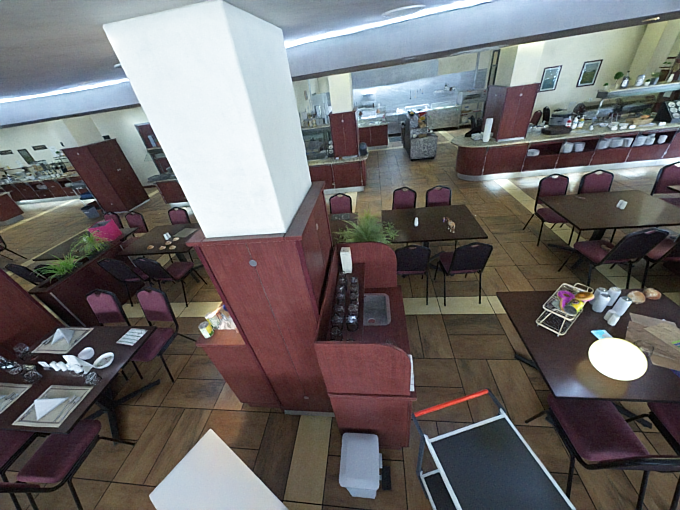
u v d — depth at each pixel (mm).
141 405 2708
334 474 2025
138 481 2157
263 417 2447
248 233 1325
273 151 1185
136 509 2007
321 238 1795
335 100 5720
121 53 925
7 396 2116
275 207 1222
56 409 1963
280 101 1306
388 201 6095
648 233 2561
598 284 3233
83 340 2540
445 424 2205
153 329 2539
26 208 9916
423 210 3858
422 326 3060
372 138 10082
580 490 1777
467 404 2309
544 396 2281
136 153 9312
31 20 758
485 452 1366
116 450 2377
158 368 3061
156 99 1002
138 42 901
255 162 1106
